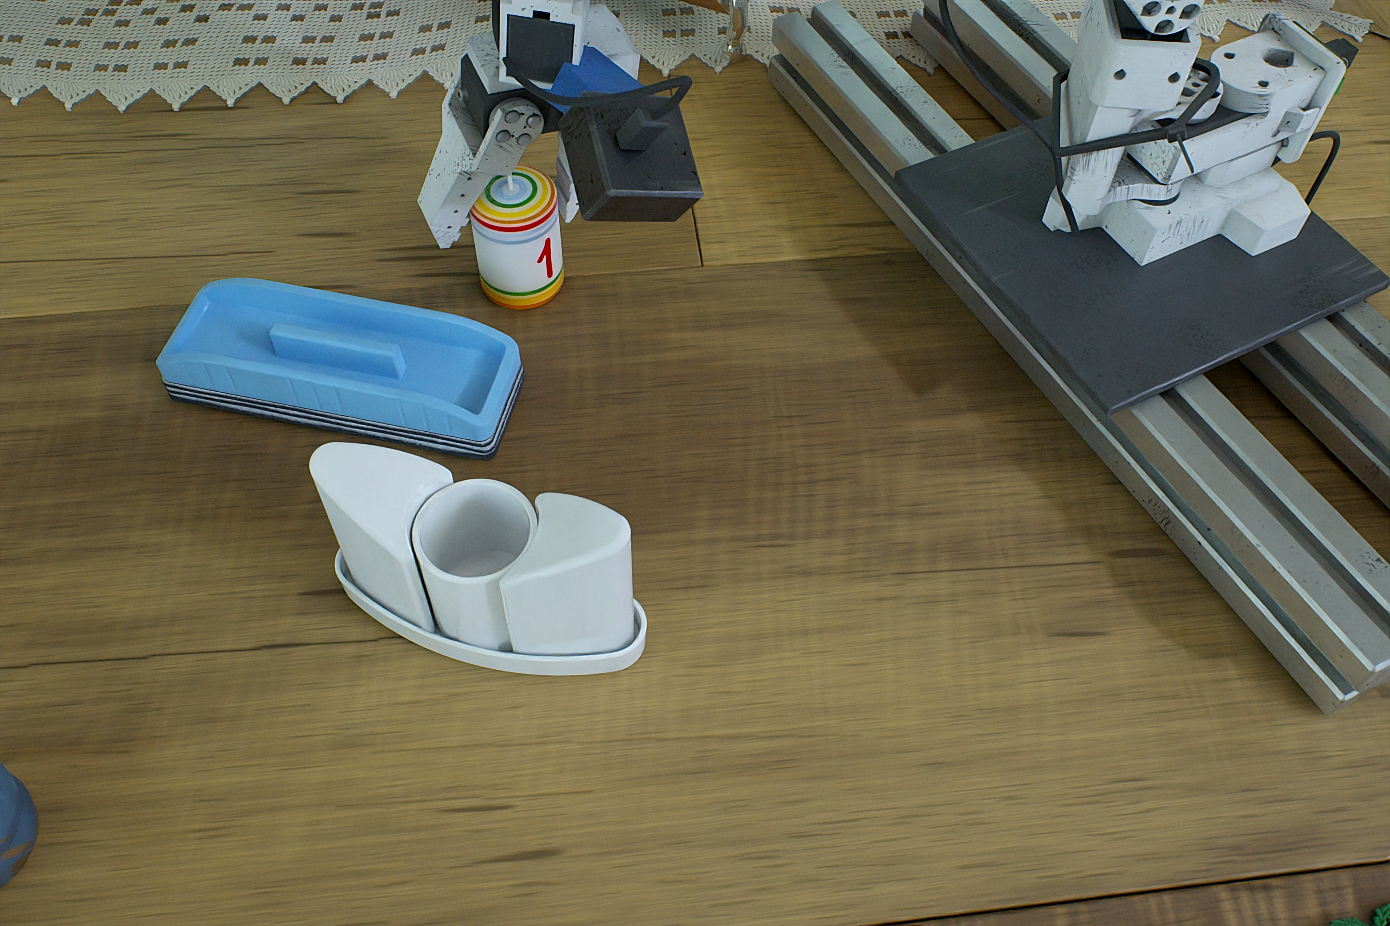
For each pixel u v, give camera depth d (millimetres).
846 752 469
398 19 719
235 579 505
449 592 444
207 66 687
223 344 549
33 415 550
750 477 540
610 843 446
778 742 470
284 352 542
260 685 478
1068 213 543
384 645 489
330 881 436
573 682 482
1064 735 475
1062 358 521
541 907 433
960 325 595
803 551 519
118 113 667
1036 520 531
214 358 524
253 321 557
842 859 445
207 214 625
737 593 507
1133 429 517
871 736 473
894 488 539
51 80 677
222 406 548
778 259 617
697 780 461
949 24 510
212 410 554
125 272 601
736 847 447
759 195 643
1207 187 550
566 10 457
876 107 619
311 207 630
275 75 684
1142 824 456
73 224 618
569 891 436
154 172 641
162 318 584
